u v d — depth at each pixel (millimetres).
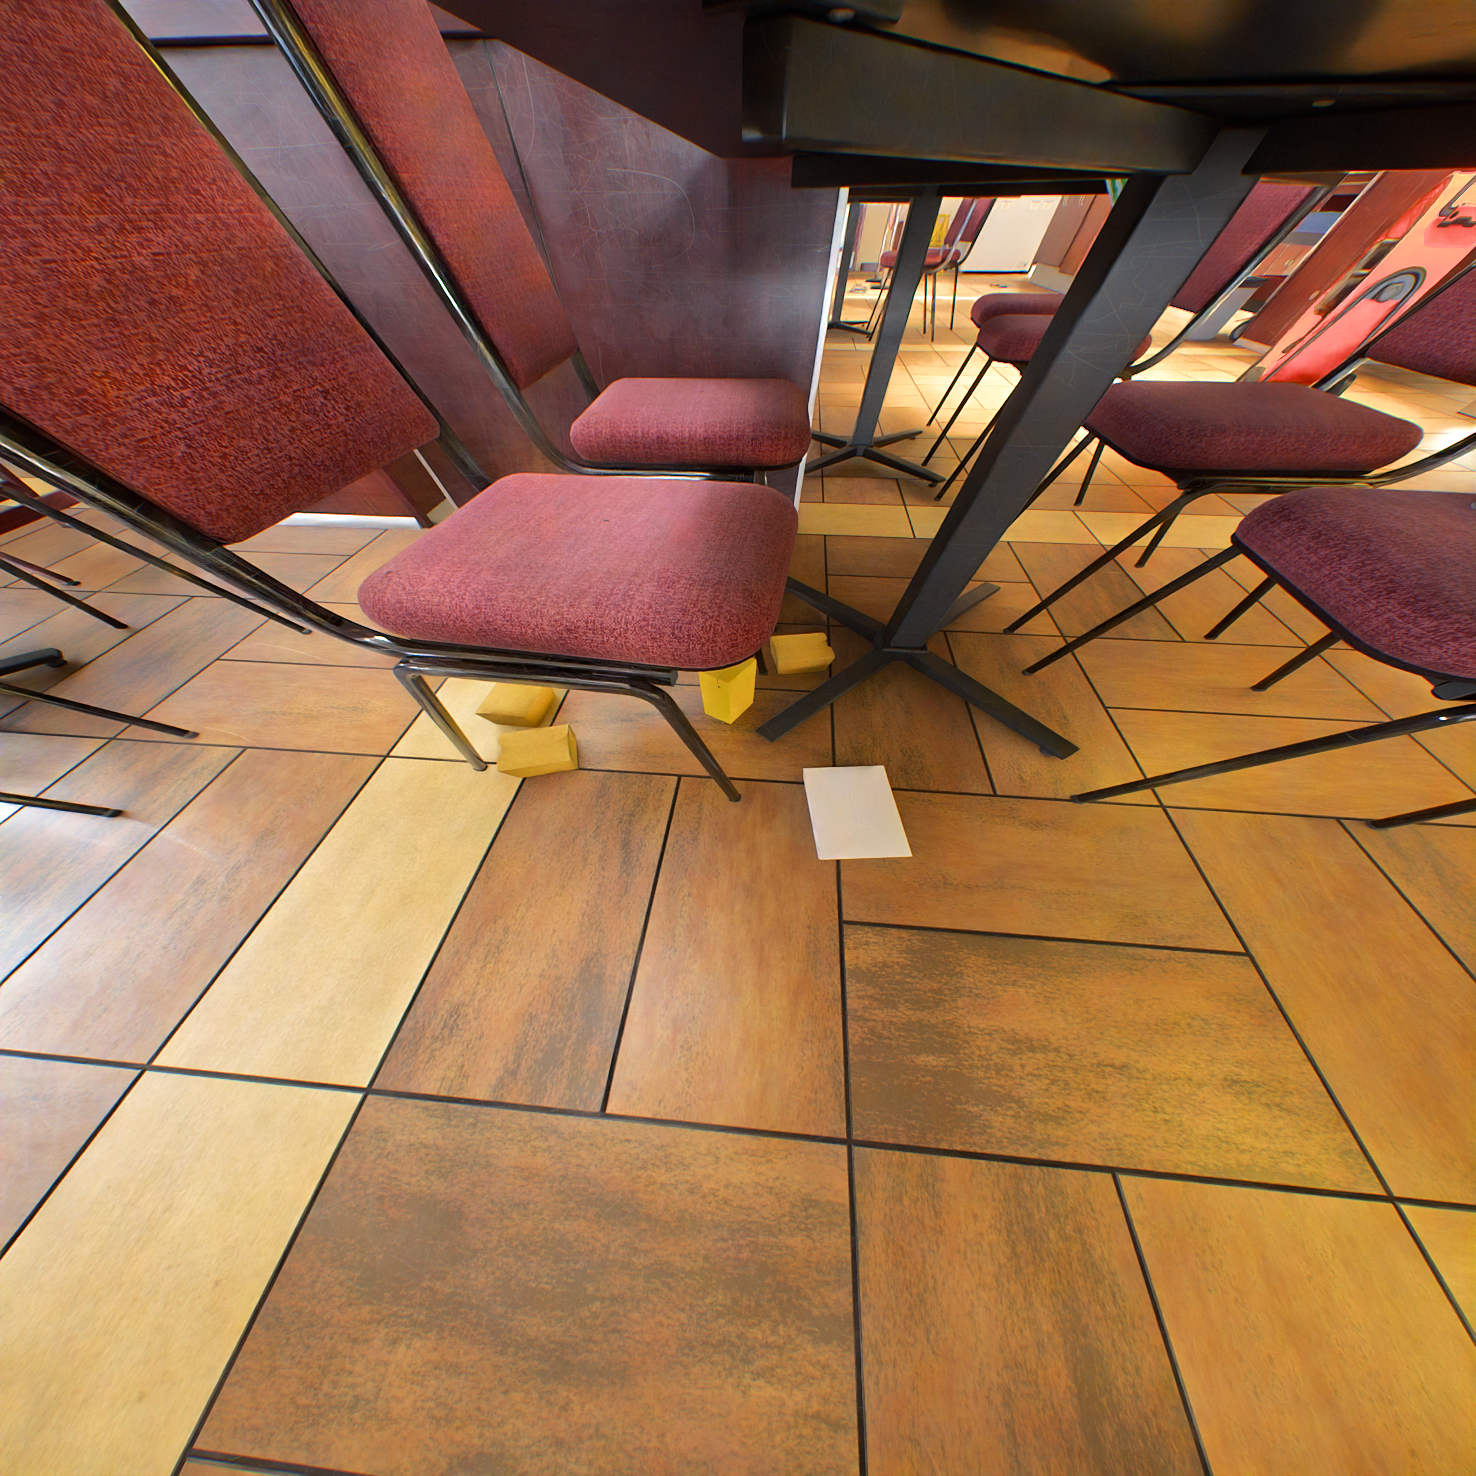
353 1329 375
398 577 345
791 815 690
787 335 800
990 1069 487
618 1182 431
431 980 544
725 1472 332
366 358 374
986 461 522
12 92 214
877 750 772
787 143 147
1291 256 4102
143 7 528
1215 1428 344
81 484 248
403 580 343
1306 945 568
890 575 1139
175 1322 377
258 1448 339
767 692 865
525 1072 486
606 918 591
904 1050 498
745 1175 434
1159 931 579
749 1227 412
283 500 327
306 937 576
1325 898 606
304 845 659
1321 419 590
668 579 336
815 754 767
